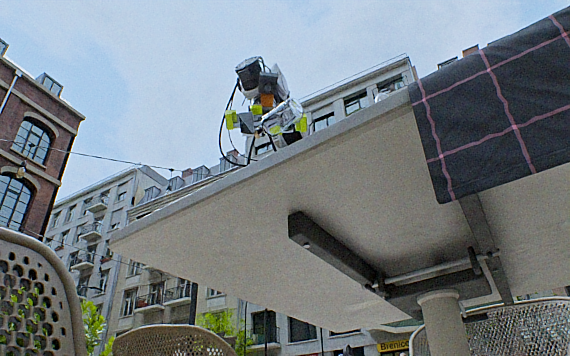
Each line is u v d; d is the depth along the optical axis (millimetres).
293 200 442
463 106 281
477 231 470
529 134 244
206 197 437
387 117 334
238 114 708
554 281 791
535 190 454
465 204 408
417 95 311
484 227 461
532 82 257
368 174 405
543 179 433
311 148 370
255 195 429
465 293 617
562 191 460
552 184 444
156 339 1324
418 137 356
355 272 572
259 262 601
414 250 594
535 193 460
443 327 565
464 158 264
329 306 847
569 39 254
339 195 438
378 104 342
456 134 275
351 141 356
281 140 956
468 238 566
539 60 260
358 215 483
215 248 546
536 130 243
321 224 499
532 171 234
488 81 277
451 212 491
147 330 1345
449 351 547
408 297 616
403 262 637
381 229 522
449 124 281
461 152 267
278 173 394
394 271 673
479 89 279
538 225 542
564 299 1207
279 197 435
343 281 703
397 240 557
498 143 254
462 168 262
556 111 240
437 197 264
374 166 393
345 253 552
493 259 541
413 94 314
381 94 458
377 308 888
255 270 630
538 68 258
